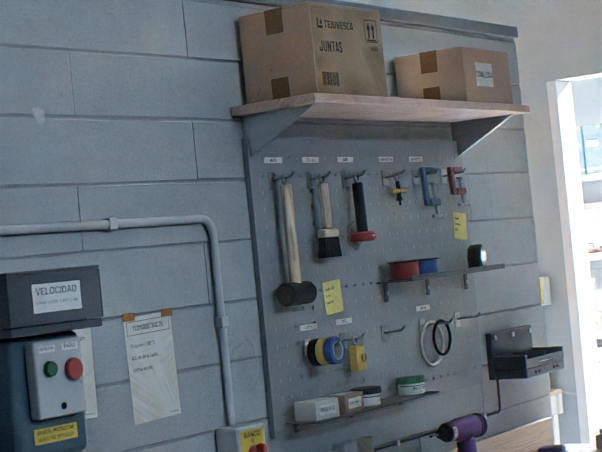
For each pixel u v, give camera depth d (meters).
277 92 3.282
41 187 2.848
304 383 3.425
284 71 3.267
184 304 3.144
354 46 3.330
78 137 2.937
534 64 6.363
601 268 12.017
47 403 2.136
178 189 3.159
